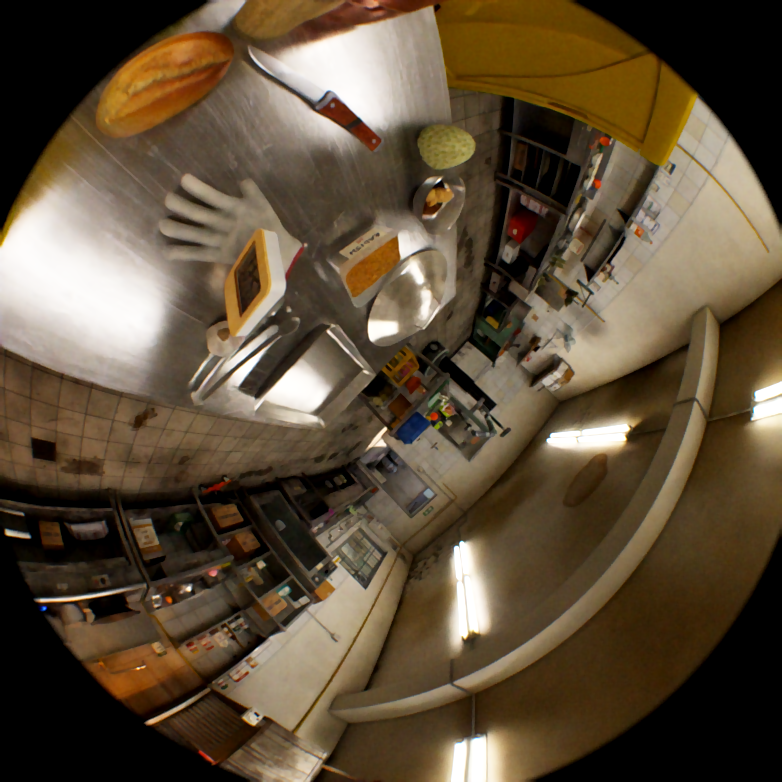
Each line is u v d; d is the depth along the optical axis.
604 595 0.691
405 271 0.580
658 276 1.279
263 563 1.826
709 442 0.597
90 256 0.089
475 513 4.586
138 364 0.229
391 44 0.103
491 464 5.337
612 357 2.752
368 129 0.231
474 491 5.269
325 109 0.170
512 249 2.528
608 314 2.336
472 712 0.444
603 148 0.822
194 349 0.310
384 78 0.162
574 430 3.394
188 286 0.240
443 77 0.186
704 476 0.526
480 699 0.552
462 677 0.734
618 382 2.804
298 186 0.257
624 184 0.950
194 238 0.195
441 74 0.179
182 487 1.529
